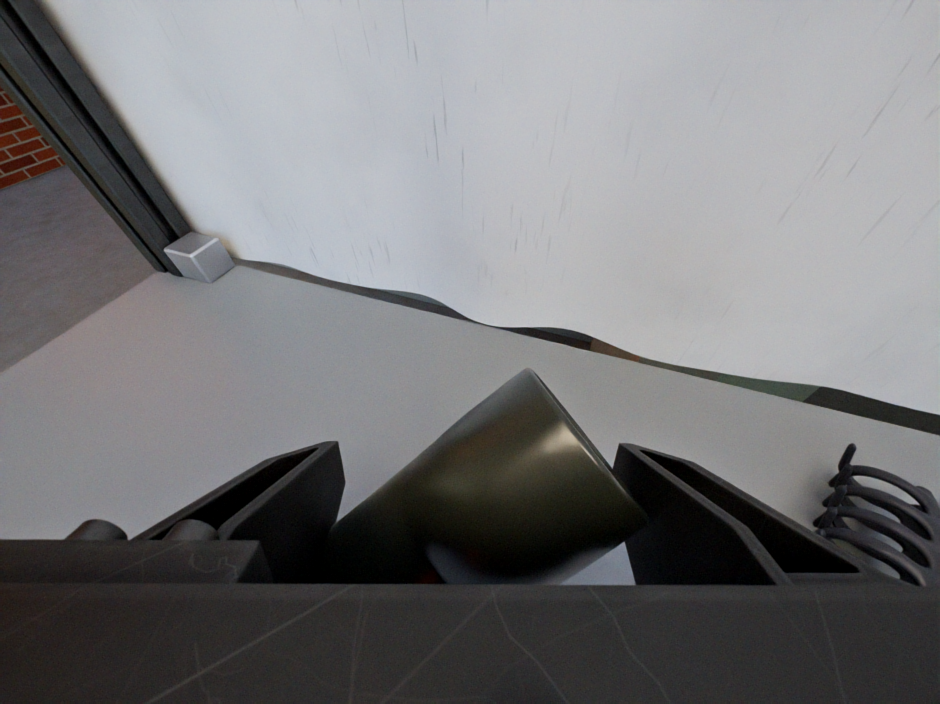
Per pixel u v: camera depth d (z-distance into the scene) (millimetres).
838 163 128
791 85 117
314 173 216
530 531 61
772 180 137
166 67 203
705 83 127
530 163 164
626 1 122
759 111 124
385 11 149
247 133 211
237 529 51
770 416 194
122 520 167
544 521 60
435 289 257
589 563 67
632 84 138
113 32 196
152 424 201
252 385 217
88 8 191
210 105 210
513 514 61
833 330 176
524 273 210
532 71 139
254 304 267
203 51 185
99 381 222
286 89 184
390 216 226
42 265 1716
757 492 168
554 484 60
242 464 184
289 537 66
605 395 205
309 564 74
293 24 163
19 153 2318
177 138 235
